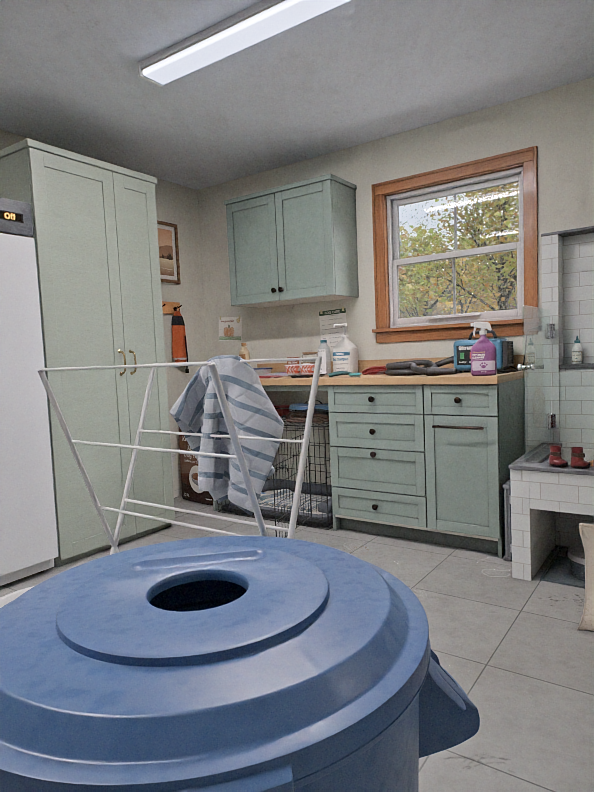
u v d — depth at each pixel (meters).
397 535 3.211
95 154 3.712
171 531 3.514
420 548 3.025
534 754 1.480
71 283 3.010
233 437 1.070
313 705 0.529
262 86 2.876
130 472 1.579
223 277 4.480
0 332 2.658
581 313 3.054
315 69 2.730
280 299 3.792
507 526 2.789
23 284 2.746
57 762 0.485
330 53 2.593
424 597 2.426
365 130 3.493
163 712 0.502
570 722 1.599
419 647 0.643
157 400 3.493
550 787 1.371
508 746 1.512
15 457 2.720
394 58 2.662
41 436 2.825
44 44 2.439
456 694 0.714
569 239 3.058
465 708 0.708
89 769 0.475
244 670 0.562
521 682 1.793
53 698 0.531
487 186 3.378
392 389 3.075
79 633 0.635
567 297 3.086
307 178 3.966
